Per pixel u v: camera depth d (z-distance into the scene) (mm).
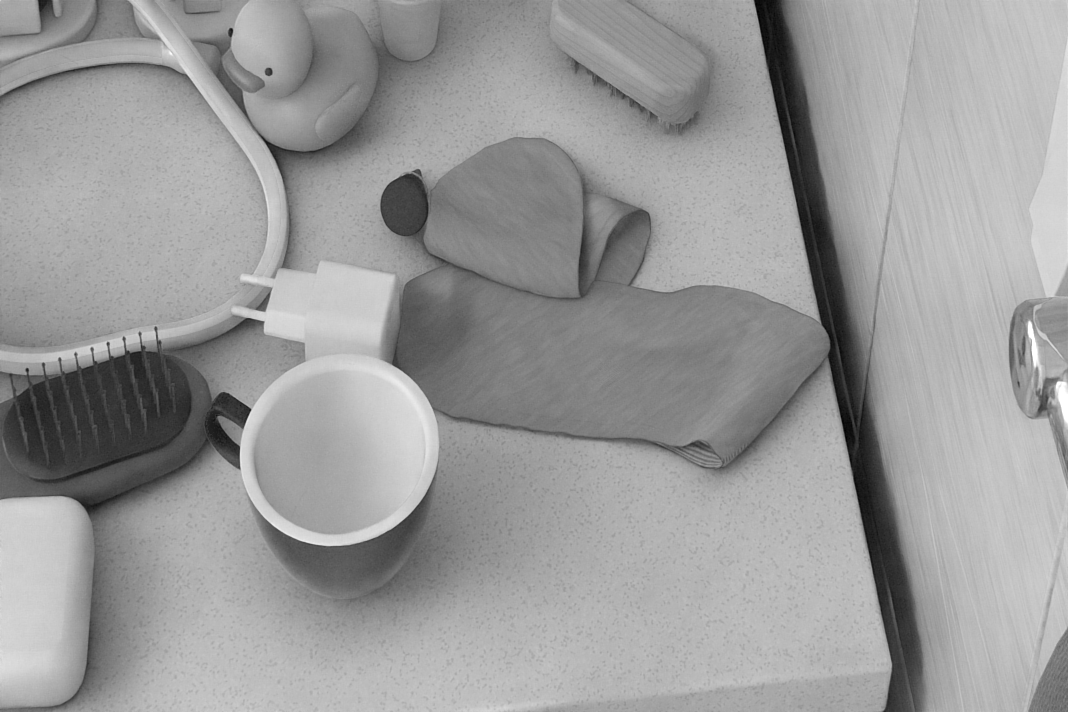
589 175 1367
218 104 1371
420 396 1194
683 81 1361
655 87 1361
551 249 1307
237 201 1346
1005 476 1058
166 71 1400
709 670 1186
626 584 1213
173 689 1169
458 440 1259
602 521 1234
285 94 1333
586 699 1175
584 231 1331
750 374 1278
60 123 1374
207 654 1181
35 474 1211
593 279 1316
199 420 1239
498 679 1179
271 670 1177
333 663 1181
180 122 1378
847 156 1326
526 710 1172
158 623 1190
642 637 1195
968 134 1088
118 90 1390
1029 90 996
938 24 1128
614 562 1220
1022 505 1035
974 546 1113
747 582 1216
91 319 1295
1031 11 987
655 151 1379
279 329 1260
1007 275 1040
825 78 1369
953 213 1119
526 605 1203
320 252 1328
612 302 1309
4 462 1217
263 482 1190
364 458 1225
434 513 1233
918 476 1208
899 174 1215
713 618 1203
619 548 1225
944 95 1124
